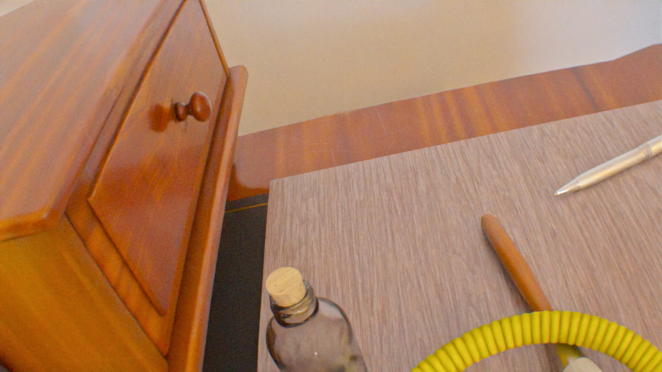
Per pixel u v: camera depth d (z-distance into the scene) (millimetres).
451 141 459
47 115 218
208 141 389
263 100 983
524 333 270
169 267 277
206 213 340
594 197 371
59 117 213
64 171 179
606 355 279
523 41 926
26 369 244
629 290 306
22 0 692
